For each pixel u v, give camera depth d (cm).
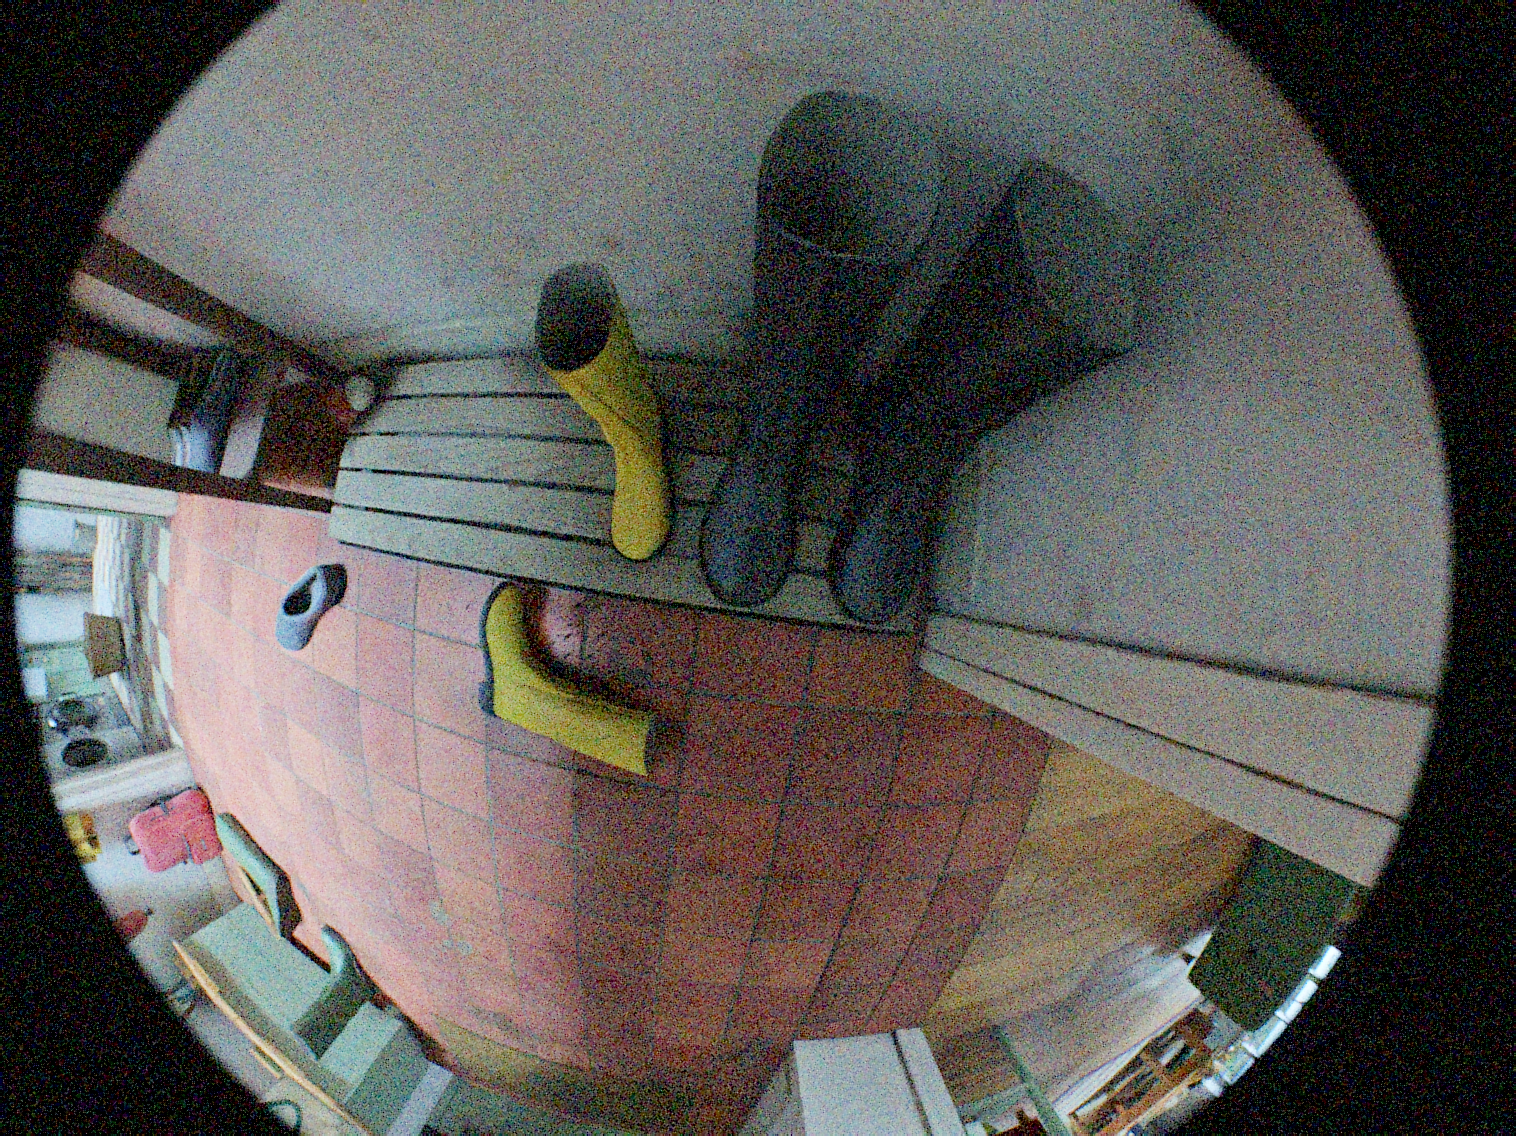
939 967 51.5
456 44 8.3
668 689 54.0
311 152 11.2
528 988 51.2
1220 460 13.5
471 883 52.3
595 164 22.0
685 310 44.0
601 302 27.9
